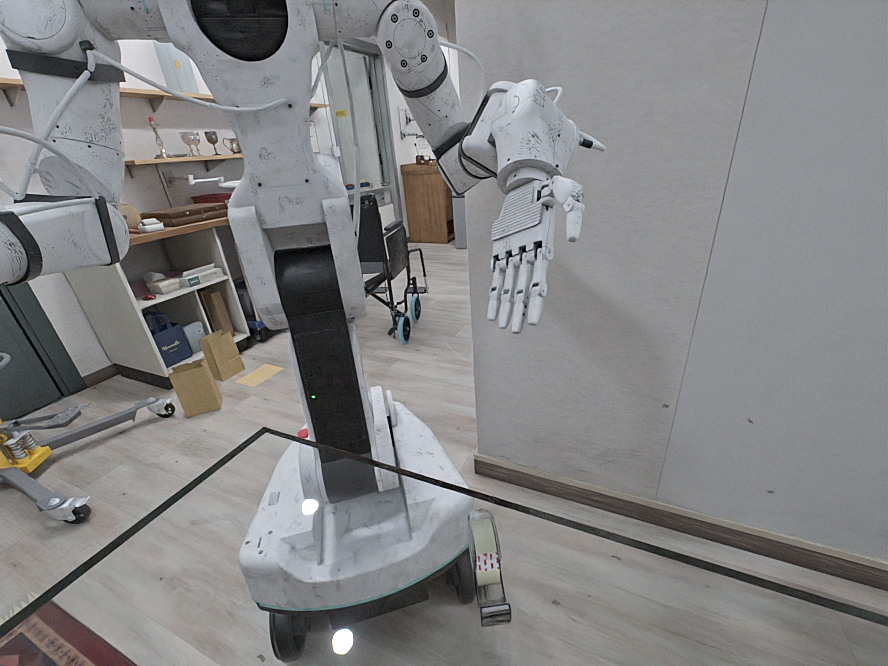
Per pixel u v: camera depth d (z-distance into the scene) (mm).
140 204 2446
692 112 807
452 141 792
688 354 1018
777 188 803
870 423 913
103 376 2376
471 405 1925
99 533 1386
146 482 1595
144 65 2373
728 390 1013
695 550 1192
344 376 803
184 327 2518
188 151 2560
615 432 1203
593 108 873
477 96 960
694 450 1122
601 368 1132
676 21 759
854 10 664
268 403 2053
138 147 2398
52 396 2185
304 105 606
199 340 2211
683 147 837
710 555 1175
